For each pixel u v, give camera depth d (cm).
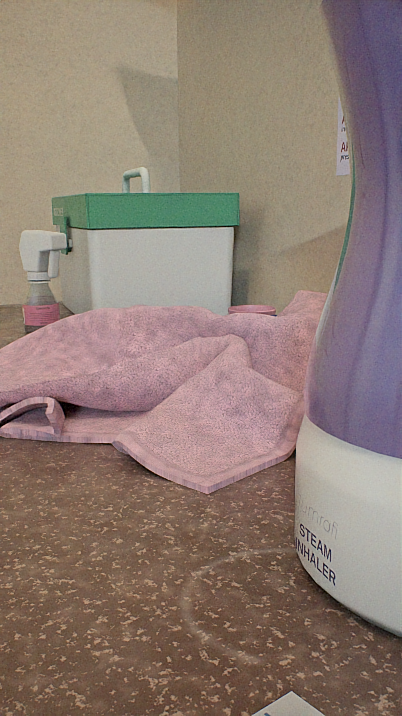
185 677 22.3
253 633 24.5
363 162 66.6
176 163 118.8
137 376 47.5
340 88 69.3
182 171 117.7
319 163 74.7
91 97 111.9
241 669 22.6
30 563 29.6
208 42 101.8
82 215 82.6
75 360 57.1
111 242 82.2
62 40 108.8
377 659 23.1
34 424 46.1
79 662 23.1
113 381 47.2
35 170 111.2
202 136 107.4
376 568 23.8
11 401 47.4
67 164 112.7
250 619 25.4
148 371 47.8
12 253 112.5
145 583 27.9
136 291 84.6
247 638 24.3
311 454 26.6
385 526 23.2
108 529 32.7
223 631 24.7
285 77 80.3
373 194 65.7
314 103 74.6
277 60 81.8
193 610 26.0
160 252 84.5
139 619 25.5
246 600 26.6
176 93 116.5
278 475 39.0
